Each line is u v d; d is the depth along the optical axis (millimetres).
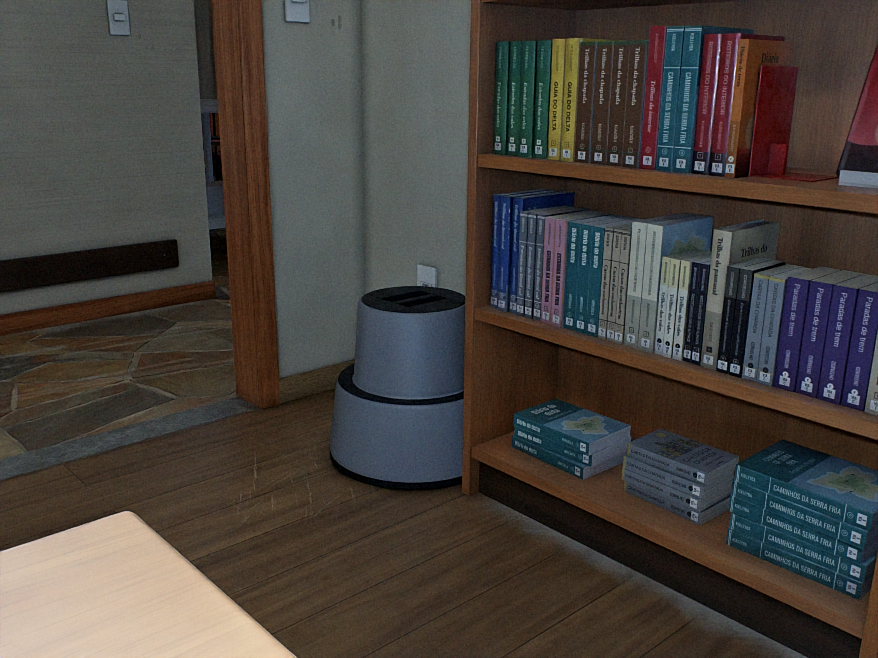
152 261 3374
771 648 1426
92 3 3037
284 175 2315
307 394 2515
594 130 1530
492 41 1675
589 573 1636
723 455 1624
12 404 2444
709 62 1345
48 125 3028
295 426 2304
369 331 1966
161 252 3391
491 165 1693
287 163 2313
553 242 1649
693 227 1524
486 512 1861
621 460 1823
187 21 3280
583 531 1728
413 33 2221
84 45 3050
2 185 2970
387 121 2365
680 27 1366
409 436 1930
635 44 1431
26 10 2901
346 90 2388
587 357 1971
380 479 1960
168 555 243
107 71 3122
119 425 2300
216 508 1867
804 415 1302
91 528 257
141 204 3317
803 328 1312
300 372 2495
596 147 1534
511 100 1665
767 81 1338
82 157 3130
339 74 2361
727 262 1387
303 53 2272
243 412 2394
